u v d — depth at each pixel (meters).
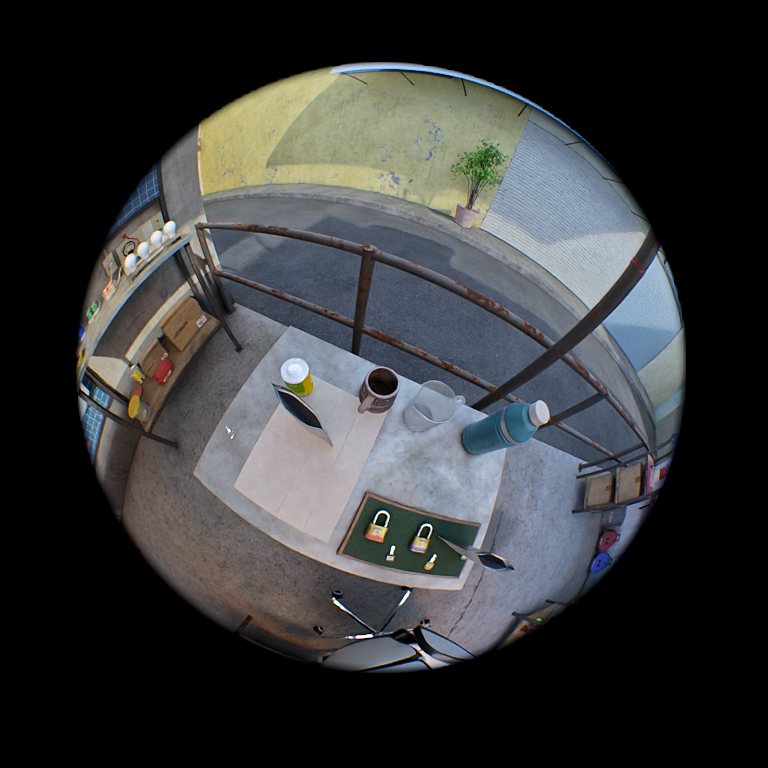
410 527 0.417
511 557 0.741
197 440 0.825
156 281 0.572
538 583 0.550
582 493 1.001
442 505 0.469
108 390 0.334
